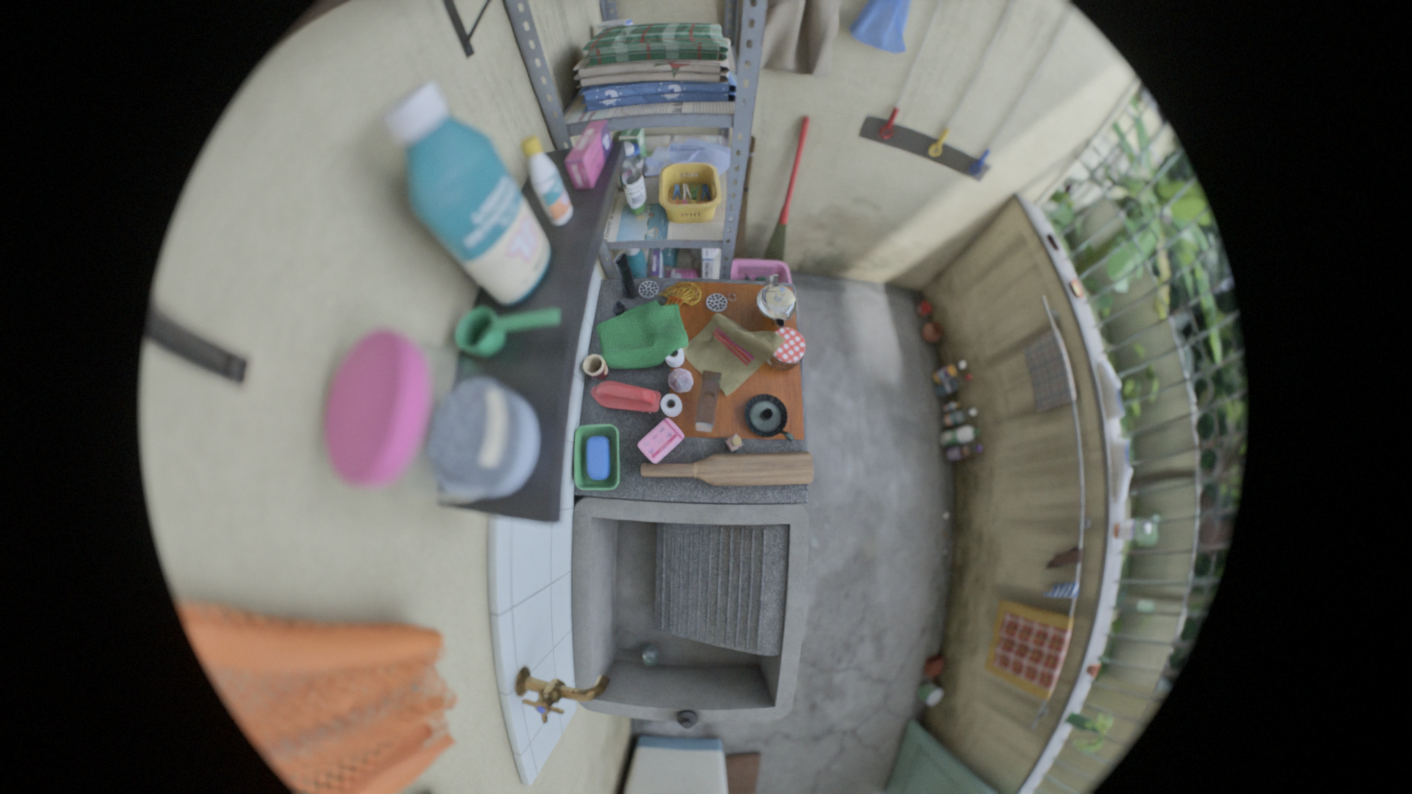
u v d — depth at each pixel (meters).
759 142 0.946
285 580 0.080
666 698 0.595
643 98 0.420
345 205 0.126
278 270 0.081
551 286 0.346
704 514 0.672
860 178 1.029
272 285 0.079
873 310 1.676
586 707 0.548
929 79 0.498
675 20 0.482
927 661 1.146
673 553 0.773
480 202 0.209
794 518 0.666
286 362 0.105
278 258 0.078
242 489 0.059
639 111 0.423
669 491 0.685
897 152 0.850
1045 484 0.791
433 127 0.131
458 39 0.138
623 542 0.872
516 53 0.246
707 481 0.664
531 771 0.281
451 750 0.170
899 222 1.219
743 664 0.770
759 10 0.212
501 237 0.255
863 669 1.188
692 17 0.472
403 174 0.178
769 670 0.657
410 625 0.184
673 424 0.691
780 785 0.978
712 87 0.401
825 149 0.928
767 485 0.685
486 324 0.328
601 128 0.359
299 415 0.120
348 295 0.158
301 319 0.114
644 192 0.746
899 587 1.297
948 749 0.705
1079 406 0.639
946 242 1.252
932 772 0.630
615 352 0.719
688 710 0.546
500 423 0.228
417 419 0.146
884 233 1.317
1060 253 0.687
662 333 0.722
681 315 0.787
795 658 0.582
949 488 1.413
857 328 1.645
